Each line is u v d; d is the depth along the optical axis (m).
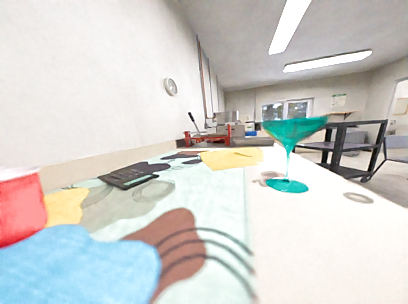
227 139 0.966
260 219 0.186
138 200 0.260
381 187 1.517
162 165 0.522
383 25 1.594
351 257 0.127
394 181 1.640
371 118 3.113
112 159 0.513
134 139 0.644
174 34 1.062
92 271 0.128
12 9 0.306
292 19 1.316
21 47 0.318
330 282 0.108
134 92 0.650
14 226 0.163
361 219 0.174
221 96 3.489
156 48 0.830
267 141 0.854
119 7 0.580
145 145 0.715
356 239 0.145
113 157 0.518
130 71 0.630
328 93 3.393
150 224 0.189
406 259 0.122
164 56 0.915
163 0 0.919
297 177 0.324
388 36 1.816
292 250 0.137
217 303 0.099
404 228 0.156
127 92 0.610
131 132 0.627
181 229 0.176
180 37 1.168
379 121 1.392
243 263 0.127
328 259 0.126
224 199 0.243
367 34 1.744
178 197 0.261
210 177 0.359
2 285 0.121
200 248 0.146
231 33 1.566
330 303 0.096
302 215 0.189
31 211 0.177
